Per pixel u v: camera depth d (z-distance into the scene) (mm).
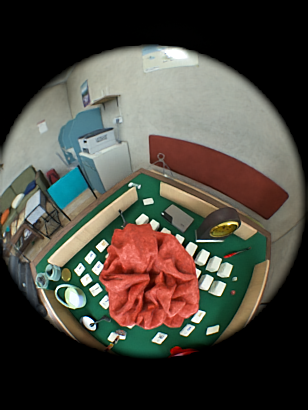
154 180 533
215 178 730
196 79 317
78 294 167
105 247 304
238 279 190
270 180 384
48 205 1480
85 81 655
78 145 1081
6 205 758
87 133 1017
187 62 219
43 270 206
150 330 127
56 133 1479
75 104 1176
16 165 890
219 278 212
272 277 293
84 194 1614
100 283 224
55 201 529
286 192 295
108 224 365
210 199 426
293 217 282
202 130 598
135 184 499
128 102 749
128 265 224
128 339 100
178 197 392
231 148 536
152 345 85
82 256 278
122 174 1386
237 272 208
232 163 555
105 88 694
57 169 1978
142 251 241
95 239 325
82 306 157
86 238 300
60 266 231
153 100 624
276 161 305
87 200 1509
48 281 183
